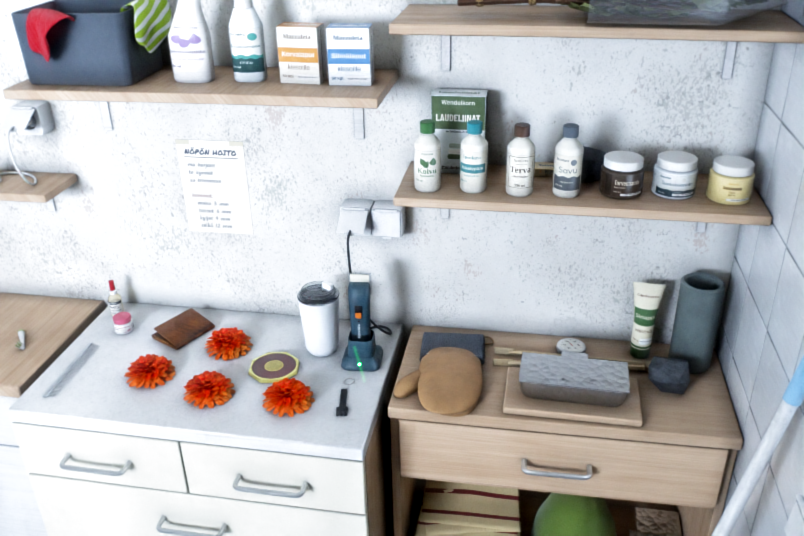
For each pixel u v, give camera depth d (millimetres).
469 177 1382
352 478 1407
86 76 1411
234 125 1587
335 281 1716
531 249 1599
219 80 1431
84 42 1379
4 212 1788
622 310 1626
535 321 1675
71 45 1386
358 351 1572
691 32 1175
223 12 1483
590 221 1548
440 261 1648
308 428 1422
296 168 1607
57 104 1635
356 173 1589
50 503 1589
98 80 1411
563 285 1624
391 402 1485
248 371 1584
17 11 1400
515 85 1450
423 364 1560
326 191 1619
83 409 1483
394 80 1442
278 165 1611
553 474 1433
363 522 1453
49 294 1876
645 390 1500
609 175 1351
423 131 1363
